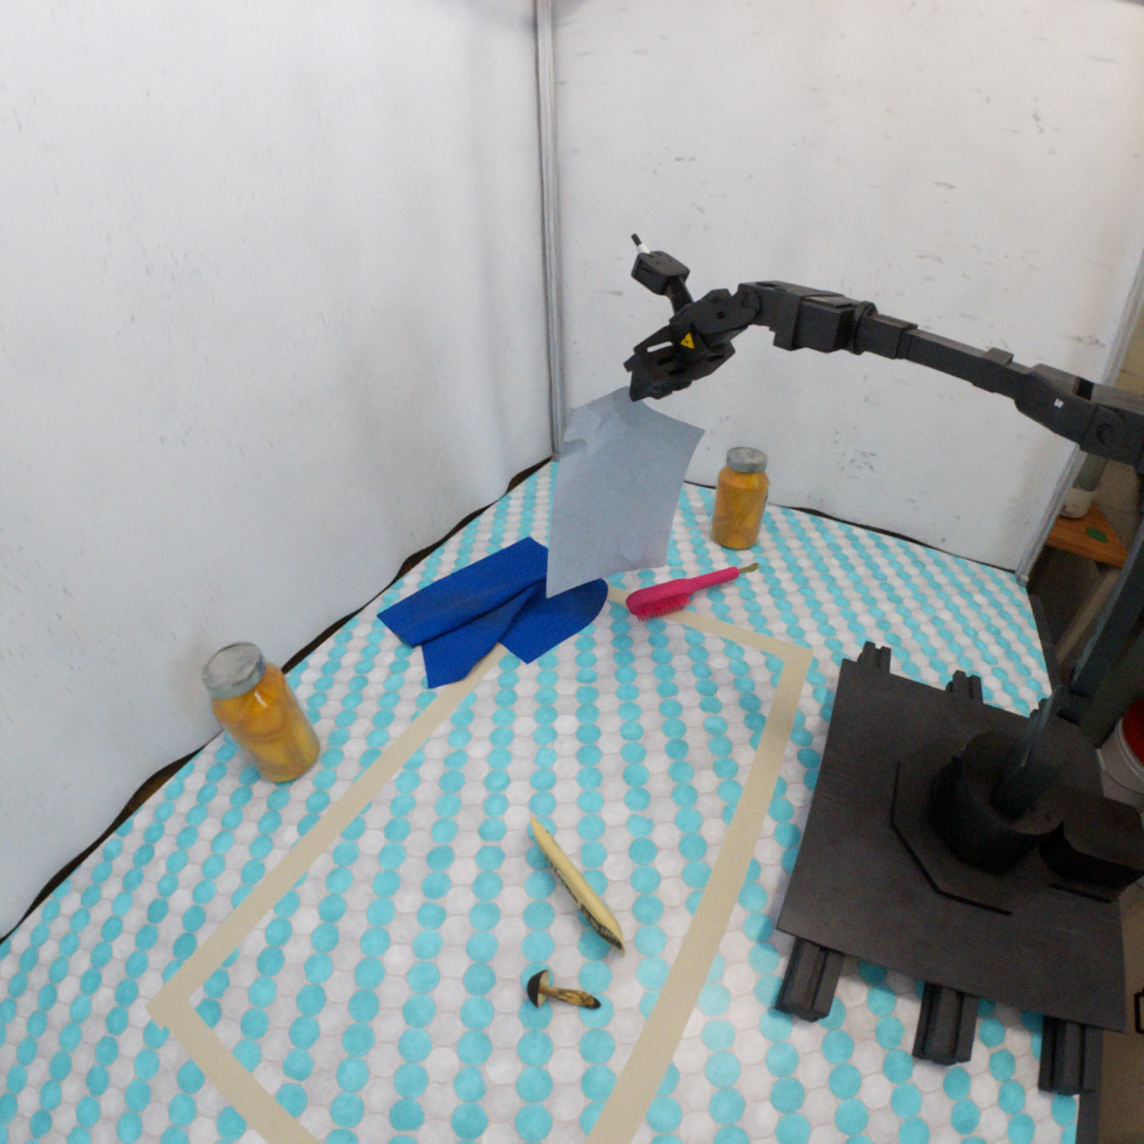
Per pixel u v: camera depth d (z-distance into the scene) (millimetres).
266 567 667
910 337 331
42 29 206
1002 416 743
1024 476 775
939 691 603
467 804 564
